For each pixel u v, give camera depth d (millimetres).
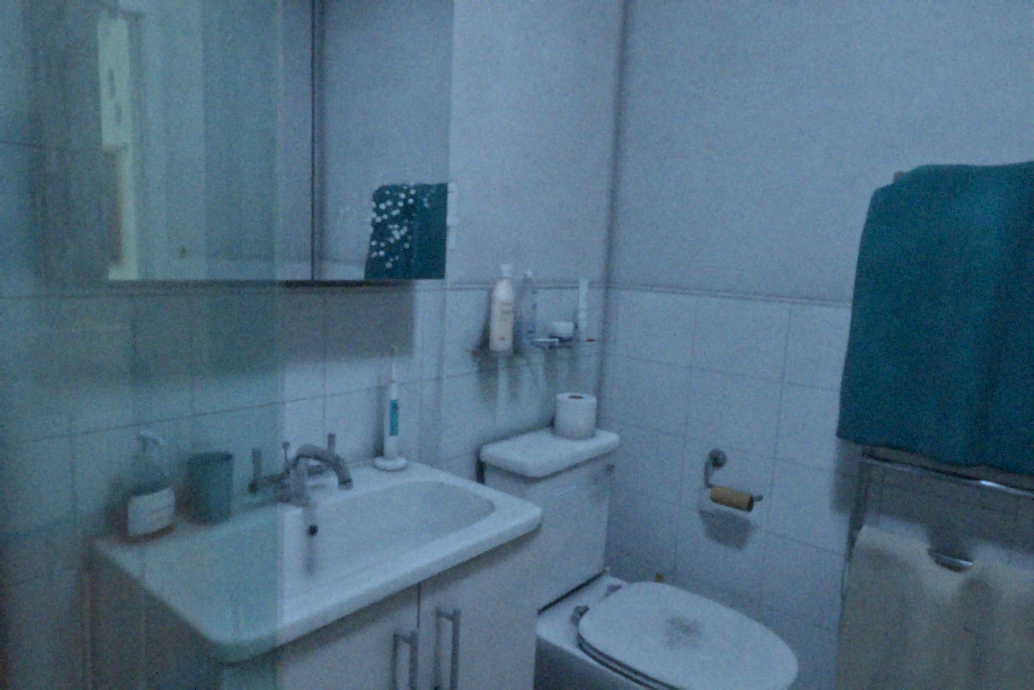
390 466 1358
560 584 1708
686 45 1819
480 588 1104
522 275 1729
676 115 1852
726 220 1785
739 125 1744
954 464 1352
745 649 1474
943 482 1510
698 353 1856
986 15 1405
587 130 1862
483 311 1622
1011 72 1386
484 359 1647
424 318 1478
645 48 1896
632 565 2047
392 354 1354
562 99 1761
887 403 1464
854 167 1581
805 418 1687
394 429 1369
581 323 1798
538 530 1210
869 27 1541
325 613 851
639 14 1900
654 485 1977
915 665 1445
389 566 961
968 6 1423
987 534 1466
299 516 1145
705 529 1884
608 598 1665
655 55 1878
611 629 1525
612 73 1918
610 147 1959
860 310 1469
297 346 1246
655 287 1933
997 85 1402
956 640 1432
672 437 1927
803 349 1677
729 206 1777
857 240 1588
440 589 1030
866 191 1569
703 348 1845
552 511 1632
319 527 1177
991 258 1297
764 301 1729
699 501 1889
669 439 1933
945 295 1378
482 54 1521
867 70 1549
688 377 1880
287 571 1131
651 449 1973
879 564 1502
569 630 1601
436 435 1554
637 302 1965
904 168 1517
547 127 1729
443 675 1062
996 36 1397
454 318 1549
